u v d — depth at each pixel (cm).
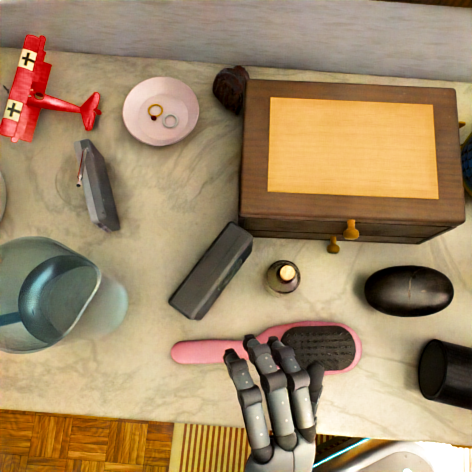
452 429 49.5
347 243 54.2
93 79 58.8
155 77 56.4
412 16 50.8
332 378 50.5
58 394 49.7
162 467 127.3
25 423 129.4
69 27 57.5
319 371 37.4
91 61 59.4
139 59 59.6
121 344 51.0
